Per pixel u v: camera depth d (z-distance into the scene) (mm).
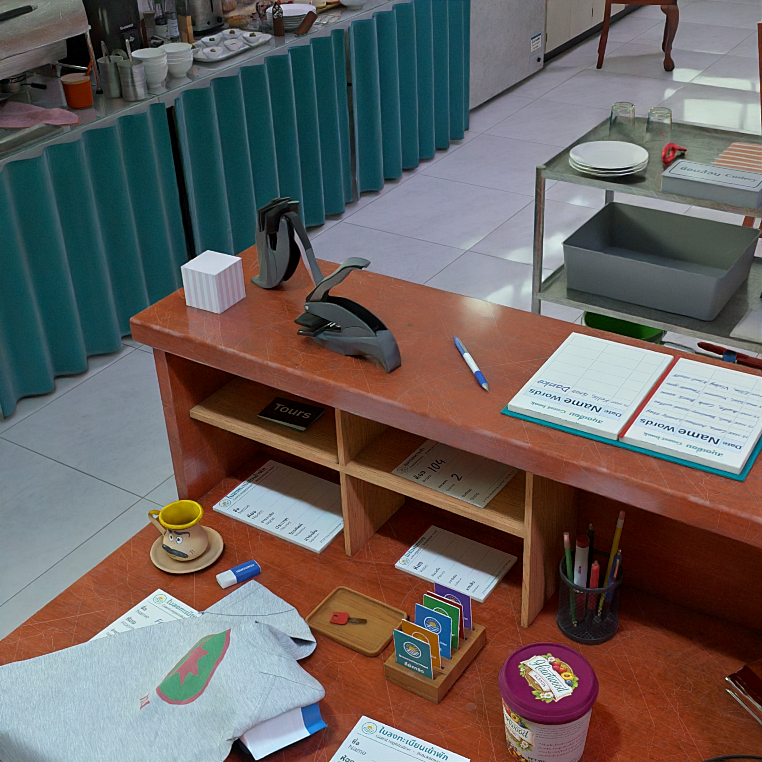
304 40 4202
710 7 7321
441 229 4484
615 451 1280
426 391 1408
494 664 1452
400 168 4887
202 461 1761
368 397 1409
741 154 2785
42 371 3442
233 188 4039
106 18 3797
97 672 1465
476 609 1540
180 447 1706
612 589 1449
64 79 3509
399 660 1415
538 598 1510
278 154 4221
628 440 1282
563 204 4646
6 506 3041
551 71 6257
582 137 2918
